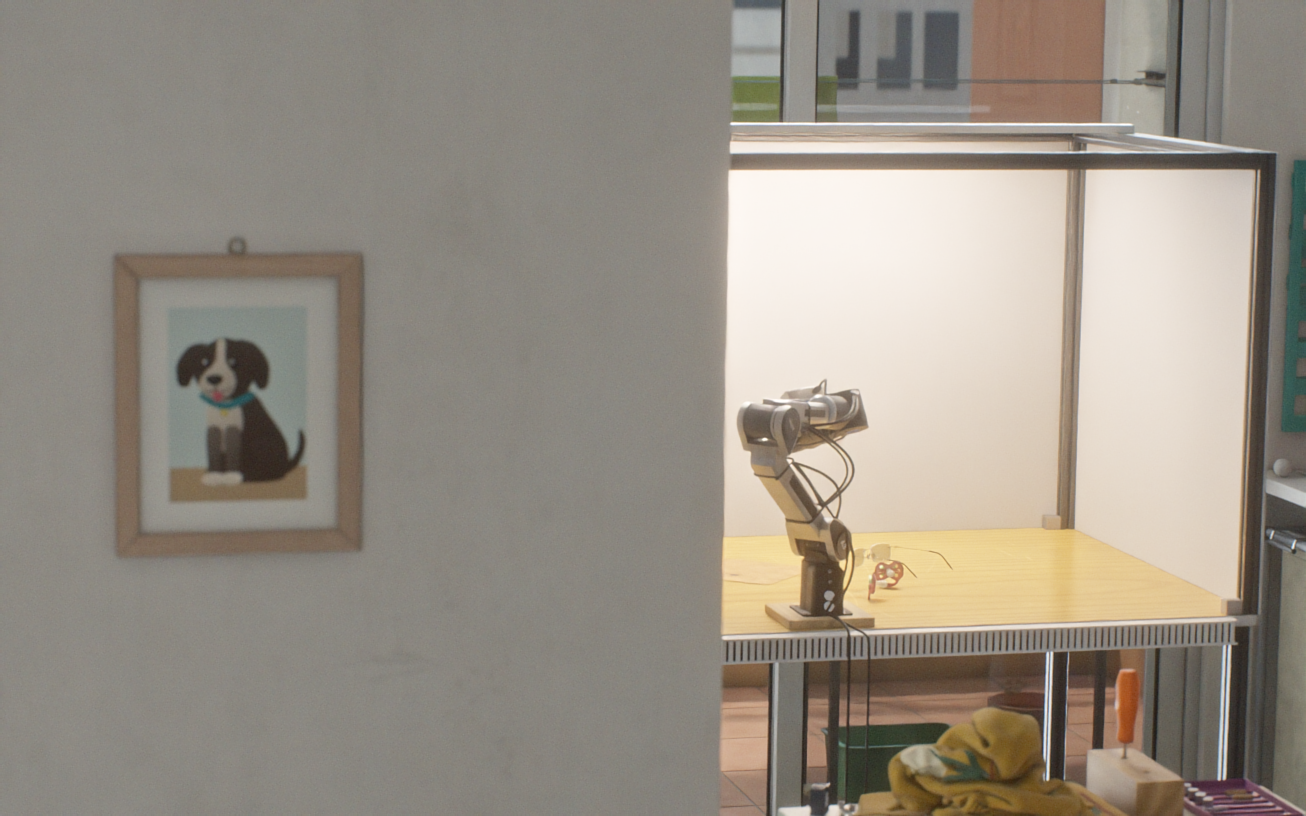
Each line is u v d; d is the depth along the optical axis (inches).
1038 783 172.39
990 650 223.85
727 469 257.05
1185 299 240.79
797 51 259.90
